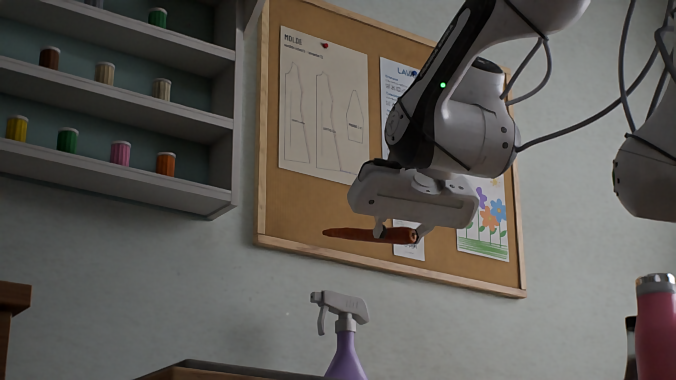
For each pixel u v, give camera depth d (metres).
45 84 1.526
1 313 0.982
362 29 2.012
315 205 1.820
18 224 1.514
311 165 1.839
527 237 2.125
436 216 1.628
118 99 1.573
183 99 1.731
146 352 1.570
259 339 1.690
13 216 1.513
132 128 1.659
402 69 2.040
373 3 2.069
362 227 1.866
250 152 1.789
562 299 2.132
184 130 1.677
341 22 1.985
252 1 1.743
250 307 1.698
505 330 2.013
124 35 1.639
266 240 1.734
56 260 1.531
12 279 1.484
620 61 1.346
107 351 1.535
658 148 1.162
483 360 1.958
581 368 2.104
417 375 1.856
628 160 1.180
